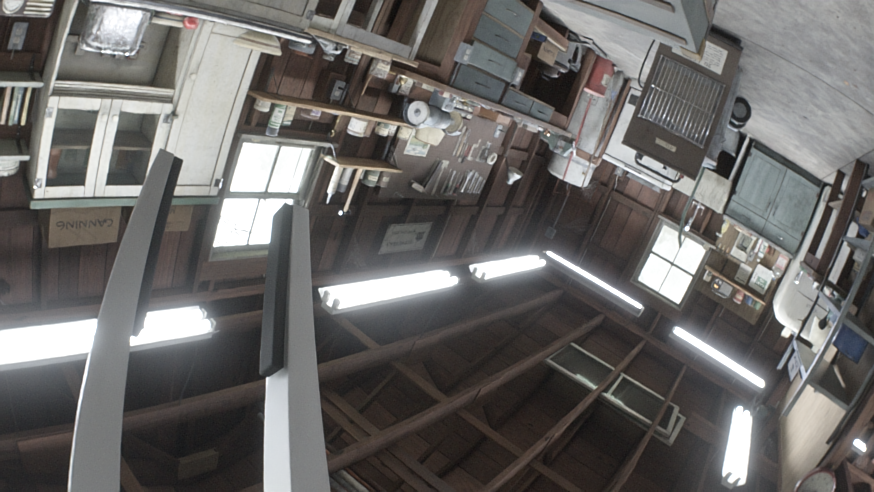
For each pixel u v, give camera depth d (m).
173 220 2.395
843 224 2.438
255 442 4.002
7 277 2.004
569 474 4.262
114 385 0.054
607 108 5.334
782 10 1.302
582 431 4.701
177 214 2.398
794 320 4.019
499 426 4.669
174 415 2.252
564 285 6.243
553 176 6.348
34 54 1.574
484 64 3.175
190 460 3.429
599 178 6.002
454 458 4.165
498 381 3.760
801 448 2.202
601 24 3.223
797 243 4.141
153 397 3.284
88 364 0.053
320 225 3.876
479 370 5.242
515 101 3.719
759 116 3.267
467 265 6.094
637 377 5.391
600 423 4.802
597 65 4.583
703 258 5.267
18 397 2.267
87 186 1.886
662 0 0.721
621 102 5.119
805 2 1.107
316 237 3.906
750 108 3.005
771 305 4.815
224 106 2.294
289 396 0.073
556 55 3.981
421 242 4.896
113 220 2.113
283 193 3.412
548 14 3.707
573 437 4.631
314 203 3.580
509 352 5.513
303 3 2.007
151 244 0.070
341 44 2.455
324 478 0.068
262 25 1.867
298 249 0.089
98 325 0.057
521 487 3.974
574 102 4.538
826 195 3.812
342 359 3.243
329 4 2.845
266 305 0.084
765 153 4.350
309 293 0.086
